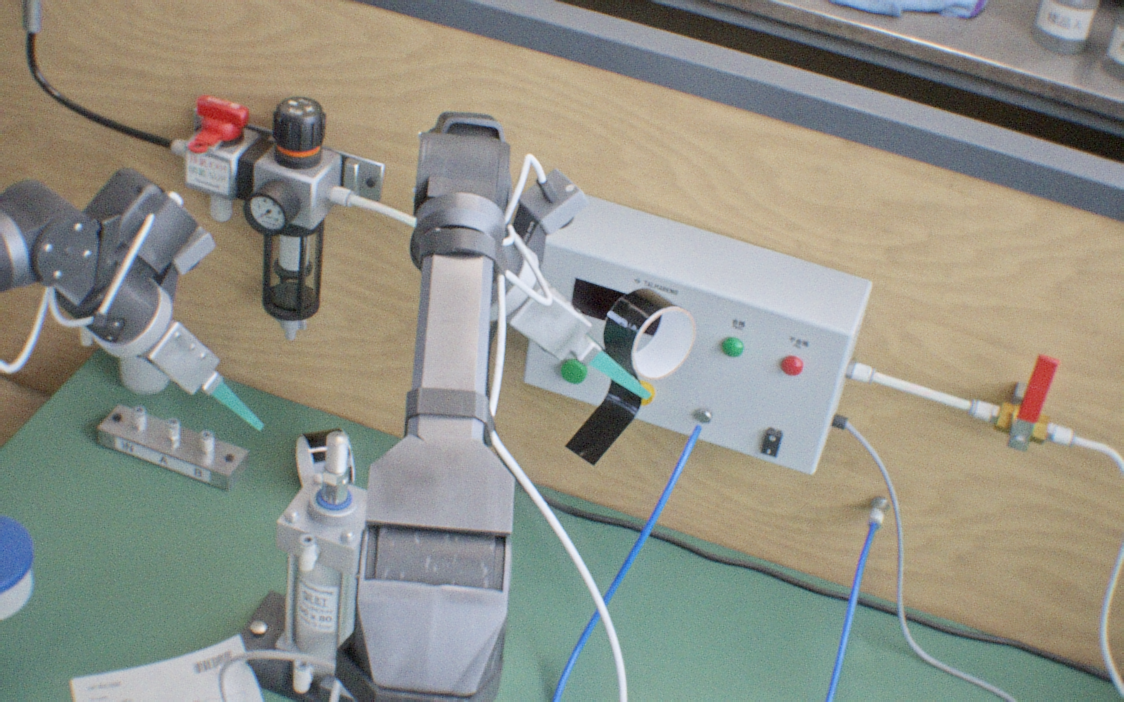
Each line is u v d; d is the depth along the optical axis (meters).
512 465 1.012
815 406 1.393
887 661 1.509
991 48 2.431
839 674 1.423
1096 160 1.312
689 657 1.484
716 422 1.436
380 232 1.558
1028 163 1.300
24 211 1.152
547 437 1.621
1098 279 1.340
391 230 1.553
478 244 1.048
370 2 1.422
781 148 1.376
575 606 1.517
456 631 0.928
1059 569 1.503
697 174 1.415
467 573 0.933
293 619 1.385
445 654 0.929
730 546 1.617
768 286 1.382
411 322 1.602
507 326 1.567
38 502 1.530
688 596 1.544
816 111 1.338
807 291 1.384
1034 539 1.495
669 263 1.391
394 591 0.925
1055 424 1.385
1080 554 1.487
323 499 1.306
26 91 1.612
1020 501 1.479
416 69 1.452
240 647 1.390
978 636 1.538
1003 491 1.479
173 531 1.525
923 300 1.405
